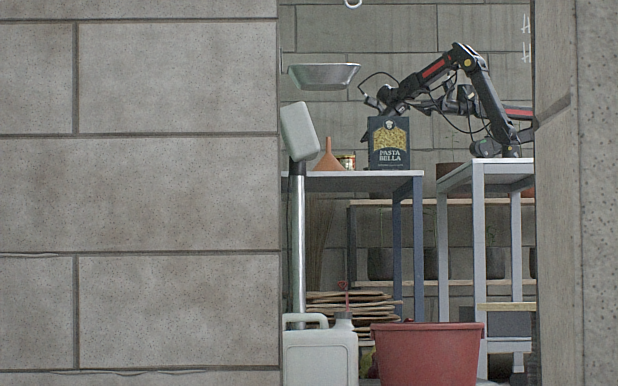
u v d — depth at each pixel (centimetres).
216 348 298.9
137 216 300.1
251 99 302.2
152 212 300.2
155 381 298.2
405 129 550.1
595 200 107.4
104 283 299.0
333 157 556.2
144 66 302.1
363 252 716.5
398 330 446.2
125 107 301.5
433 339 443.5
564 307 110.6
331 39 722.3
